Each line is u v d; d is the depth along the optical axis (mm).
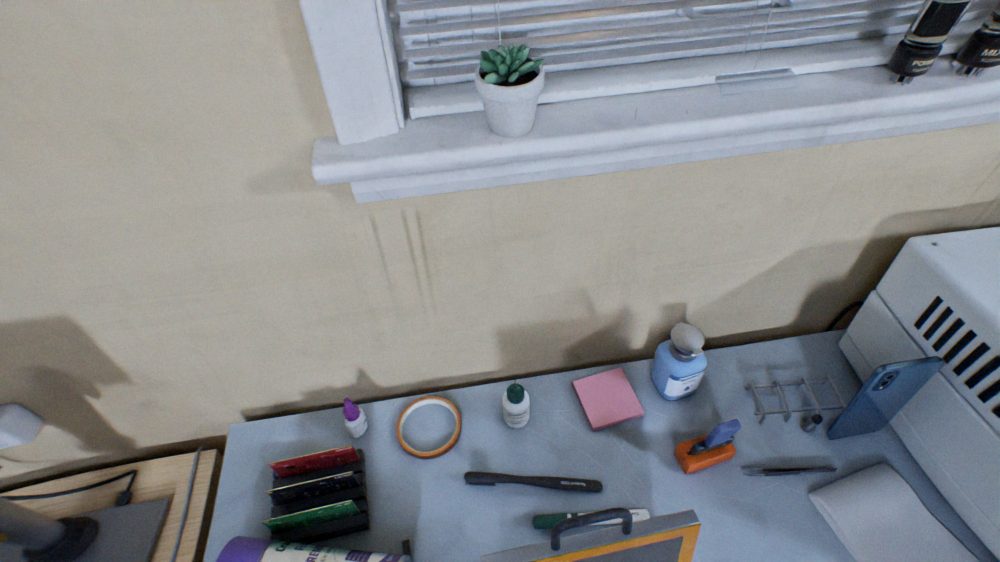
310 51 489
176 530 773
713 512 711
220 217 595
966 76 586
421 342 798
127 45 463
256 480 754
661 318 849
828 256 808
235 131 530
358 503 709
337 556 628
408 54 521
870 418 742
